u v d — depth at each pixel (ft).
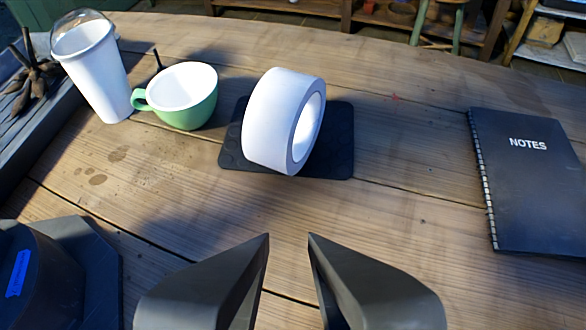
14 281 0.683
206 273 0.280
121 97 1.393
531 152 1.132
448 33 5.508
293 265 0.976
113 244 1.046
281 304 0.895
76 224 1.061
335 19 7.024
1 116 1.580
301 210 1.106
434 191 1.111
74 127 1.467
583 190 0.991
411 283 0.239
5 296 0.657
